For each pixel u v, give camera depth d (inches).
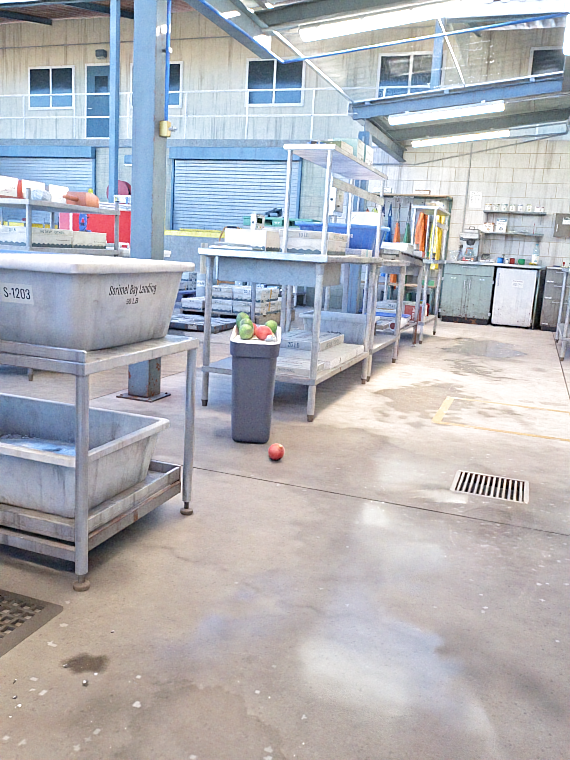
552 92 285.03
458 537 87.76
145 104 141.96
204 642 61.26
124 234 274.53
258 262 146.07
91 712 51.36
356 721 52.12
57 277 65.10
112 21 524.64
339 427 139.28
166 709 52.18
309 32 190.05
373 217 204.39
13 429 95.20
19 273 66.55
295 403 158.62
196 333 271.75
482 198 390.13
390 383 190.46
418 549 83.44
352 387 181.55
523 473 116.13
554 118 342.86
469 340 303.67
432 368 220.65
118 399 152.04
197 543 81.41
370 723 51.99
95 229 267.58
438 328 347.49
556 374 223.62
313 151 134.35
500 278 370.79
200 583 71.86
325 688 55.83
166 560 76.58
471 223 394.30
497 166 384.75
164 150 146.92
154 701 53.01
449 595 72.50
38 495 74.82
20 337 69.09
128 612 65.43
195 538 82.75
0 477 75.75
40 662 56.98
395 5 179.40
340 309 427.19
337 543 83.76
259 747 48.80
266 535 84.85
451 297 381.02
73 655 58.21
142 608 66.30
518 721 53.23
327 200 133.18
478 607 70.35
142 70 141.00
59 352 64.99
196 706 52.72
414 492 103.54
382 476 110.11
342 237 146.75
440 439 134.73
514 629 66.55
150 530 84.26
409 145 396.63
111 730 49.60
